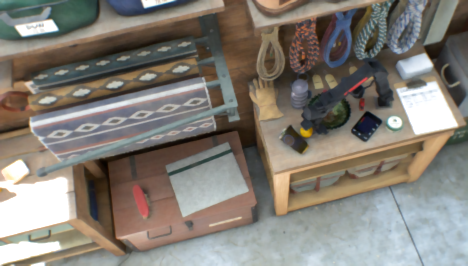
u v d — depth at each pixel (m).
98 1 1.530
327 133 2.127
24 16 1.357
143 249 2.771
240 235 2.844
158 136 1.952
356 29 2.065
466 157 2.990
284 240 2.811
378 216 2.843
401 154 2.552
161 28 1.925
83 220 2.200
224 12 1.932
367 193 2.918
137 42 1.964
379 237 2.781
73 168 2.194
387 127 2.215
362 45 2.090
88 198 2.698
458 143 3.041
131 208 2.520
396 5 2.168
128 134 1.878
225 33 2.050
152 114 1.799
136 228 2.464
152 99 1.743
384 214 2.846
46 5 1.331
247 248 2.802
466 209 2.827
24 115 2.221
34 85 1.975
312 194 2.830
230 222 2.716
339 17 1.865
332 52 2.380
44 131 1.732
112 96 1.854
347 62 2.440
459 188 2.894
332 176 2.671
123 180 2.604
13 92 2.004
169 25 1.921
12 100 2.101
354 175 2.787
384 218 2.834
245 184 2.527
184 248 2.828
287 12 1.656
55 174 2.171
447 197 2.871
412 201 2.874
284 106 2.335
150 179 2.596
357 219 2.843
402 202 2.875
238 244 2.818
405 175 2.848
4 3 1.305
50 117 1.724
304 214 2.880
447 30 2.459
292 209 2.844
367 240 2.777
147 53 1.868
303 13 1.648
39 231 2.173
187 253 2.812
